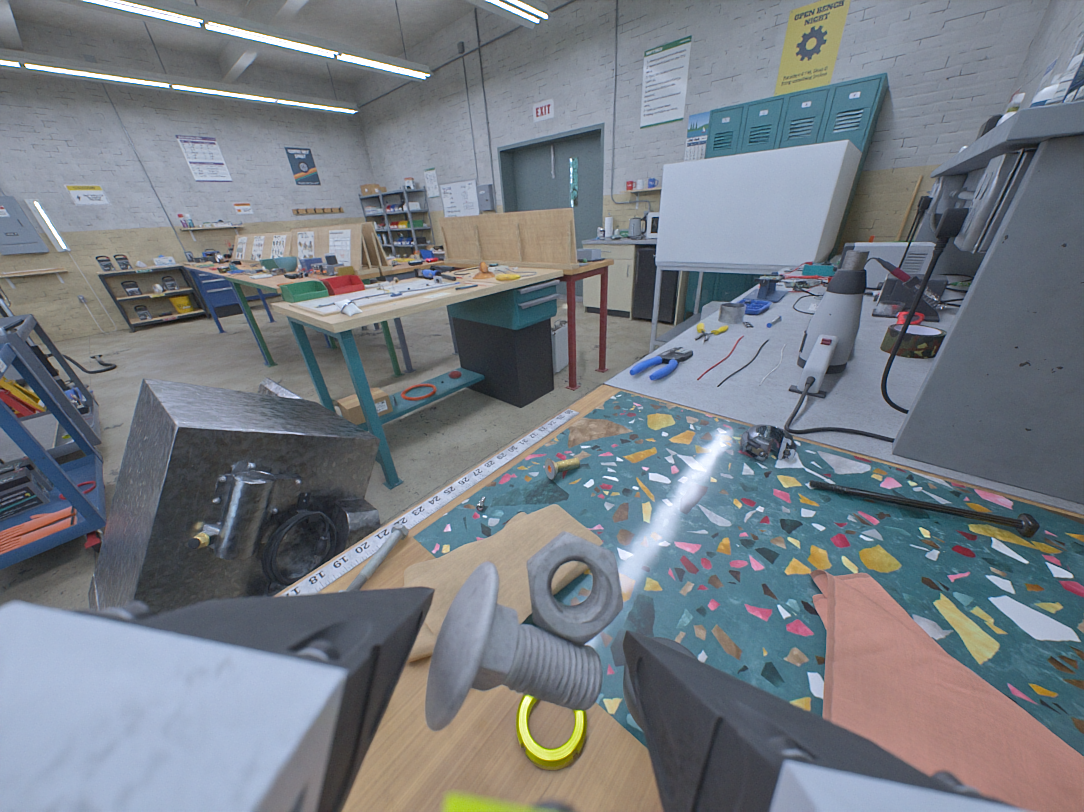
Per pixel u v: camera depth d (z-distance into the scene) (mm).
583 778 245
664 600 352
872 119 2695
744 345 957
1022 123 343
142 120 5331
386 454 1847
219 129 5934
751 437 527
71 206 5076
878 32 2791
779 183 2162
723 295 3832
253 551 911
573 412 689
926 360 807
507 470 545
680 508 457
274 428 980
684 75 3667
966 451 473
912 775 56
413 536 442
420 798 241
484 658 89
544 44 4441
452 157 6148
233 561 952
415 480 1964
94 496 1778
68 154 4945
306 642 57
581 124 4530
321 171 7111
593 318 4686
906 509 434
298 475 1007
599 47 4066
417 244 7139
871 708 256
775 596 349
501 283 2064
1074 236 359
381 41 5533
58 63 4001
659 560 392
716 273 3793
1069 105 324
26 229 4789
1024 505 429
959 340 438
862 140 2767
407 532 434
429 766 255
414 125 6435
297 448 1004
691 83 3659
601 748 258
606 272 2762
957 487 461
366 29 5165
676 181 2508
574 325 2639
